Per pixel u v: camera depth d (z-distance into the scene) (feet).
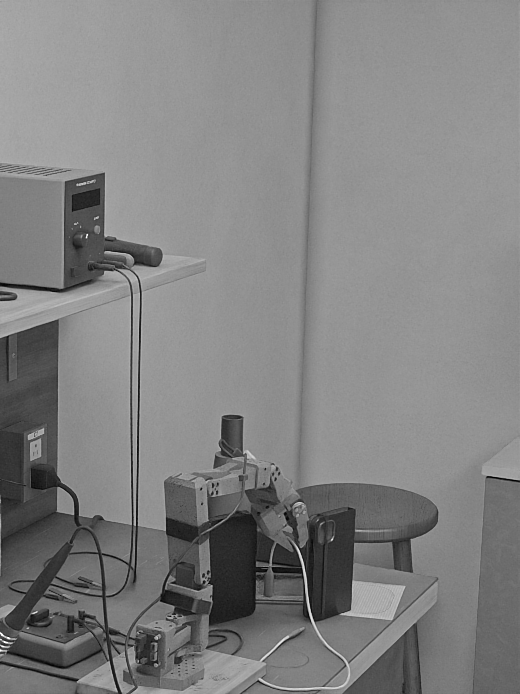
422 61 12.541
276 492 7.902
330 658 7.970
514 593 11.489
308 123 12.890
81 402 10.239
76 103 9.796
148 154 10.650
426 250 12.783
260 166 12.190
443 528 13.120
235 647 8.063
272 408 12.881
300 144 12.797
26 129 9.349
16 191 8.175
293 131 12.652
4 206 8.211
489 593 11.559
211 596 7.609
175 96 10.890
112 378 10.555
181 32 10.866
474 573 13.084
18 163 9.314
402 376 13.034
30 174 8.224
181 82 10.943
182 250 11.224
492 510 11.447
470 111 12.466
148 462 11.125
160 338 11.081
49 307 7.862
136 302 10.727
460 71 12.443
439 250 12.743
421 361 12.952
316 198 13.055
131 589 8.762
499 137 12.415
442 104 12.539
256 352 12.495
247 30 11.742
